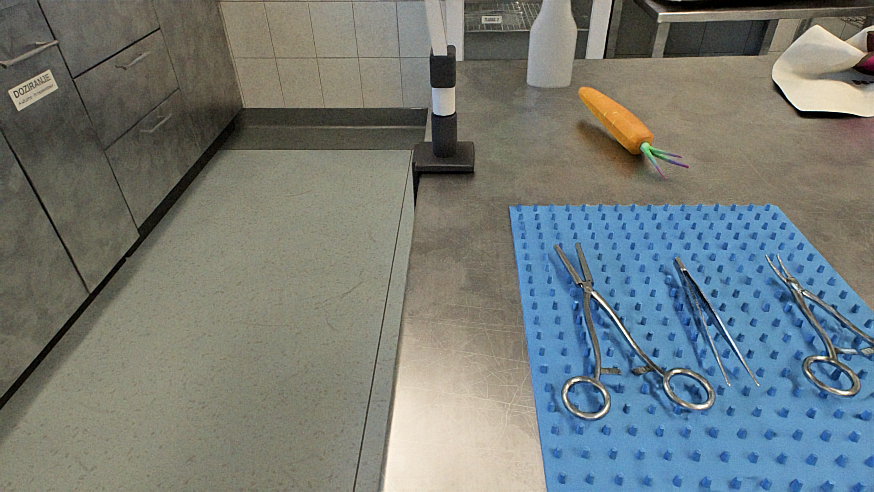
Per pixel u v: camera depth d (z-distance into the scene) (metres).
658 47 1.895
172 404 1.428
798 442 0.291
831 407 0.309
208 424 1.376
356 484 1.238
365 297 1.752
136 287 1.815
